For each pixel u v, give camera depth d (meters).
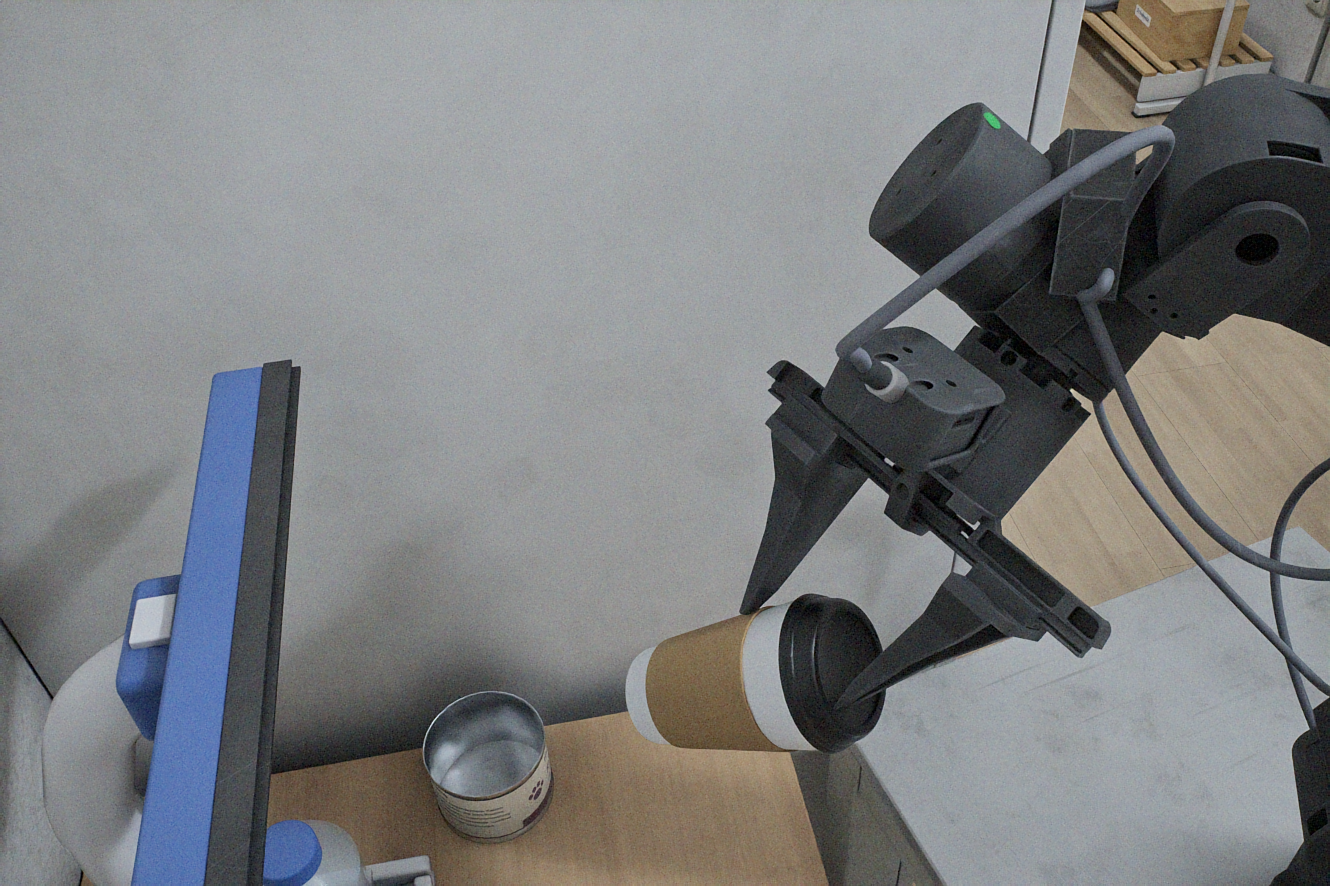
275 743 0.802
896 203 0.450
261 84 0.505
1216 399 2.319
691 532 0.737
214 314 0.575
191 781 0.397
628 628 0.788
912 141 0.580
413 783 0.773
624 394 0.654
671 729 0.526
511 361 0.625
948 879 0.709
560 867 0.726
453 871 0.727
